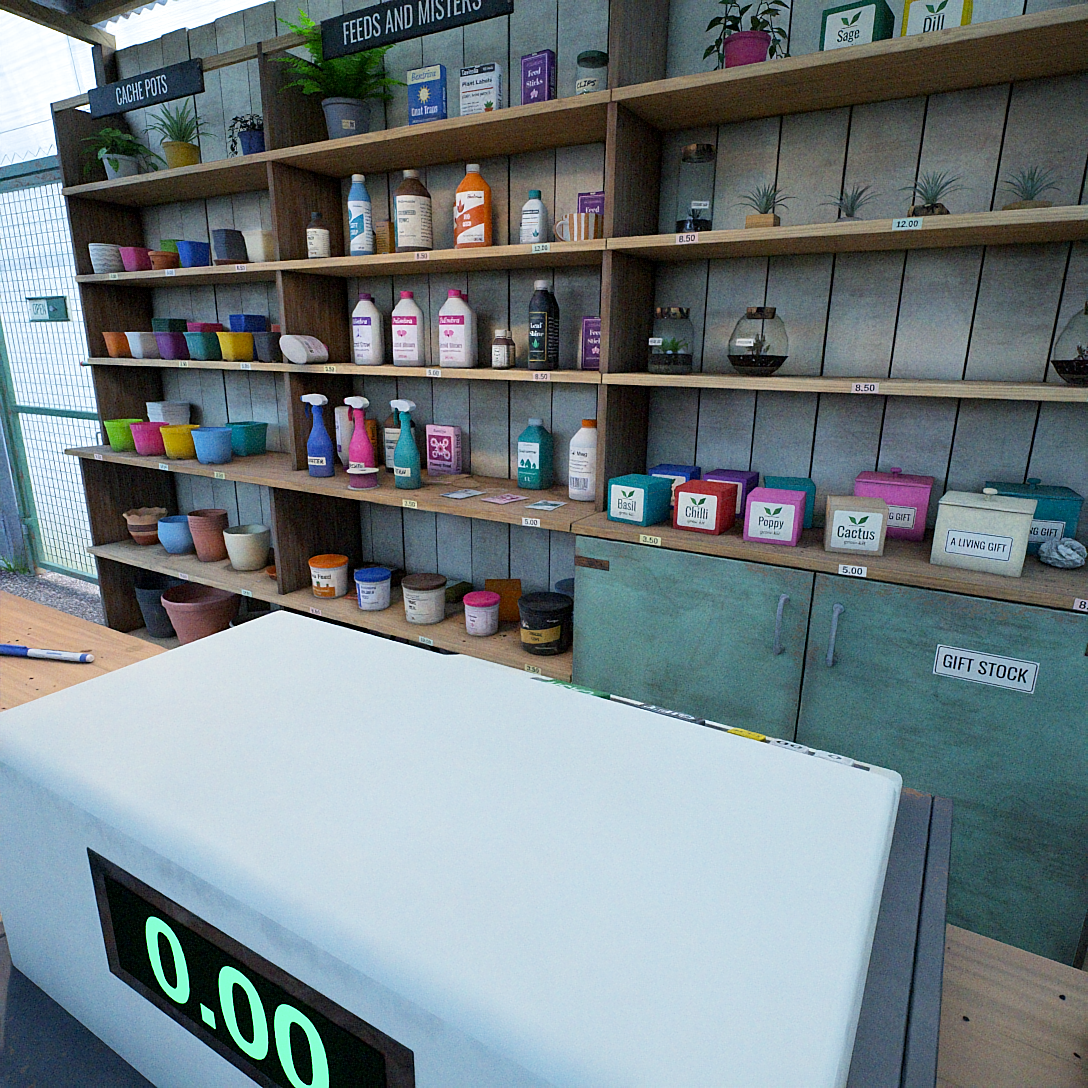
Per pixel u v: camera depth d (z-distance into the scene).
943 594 1.325
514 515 1.775
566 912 0.202
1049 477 1.555
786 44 1.618
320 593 2.343
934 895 0.375
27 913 0.302
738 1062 0.160
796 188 1.672
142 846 0.236
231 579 2.531
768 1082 0.156
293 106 2.142
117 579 3.017
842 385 1.460
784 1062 0.160
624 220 1.680
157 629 3.015
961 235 1.388
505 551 2.339
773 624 1.501
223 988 0.226
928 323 1.602
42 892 0.288
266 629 0.400
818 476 1.797
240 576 2.565
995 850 1.380
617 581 1.667
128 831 0.240
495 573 2.380
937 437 1.644
